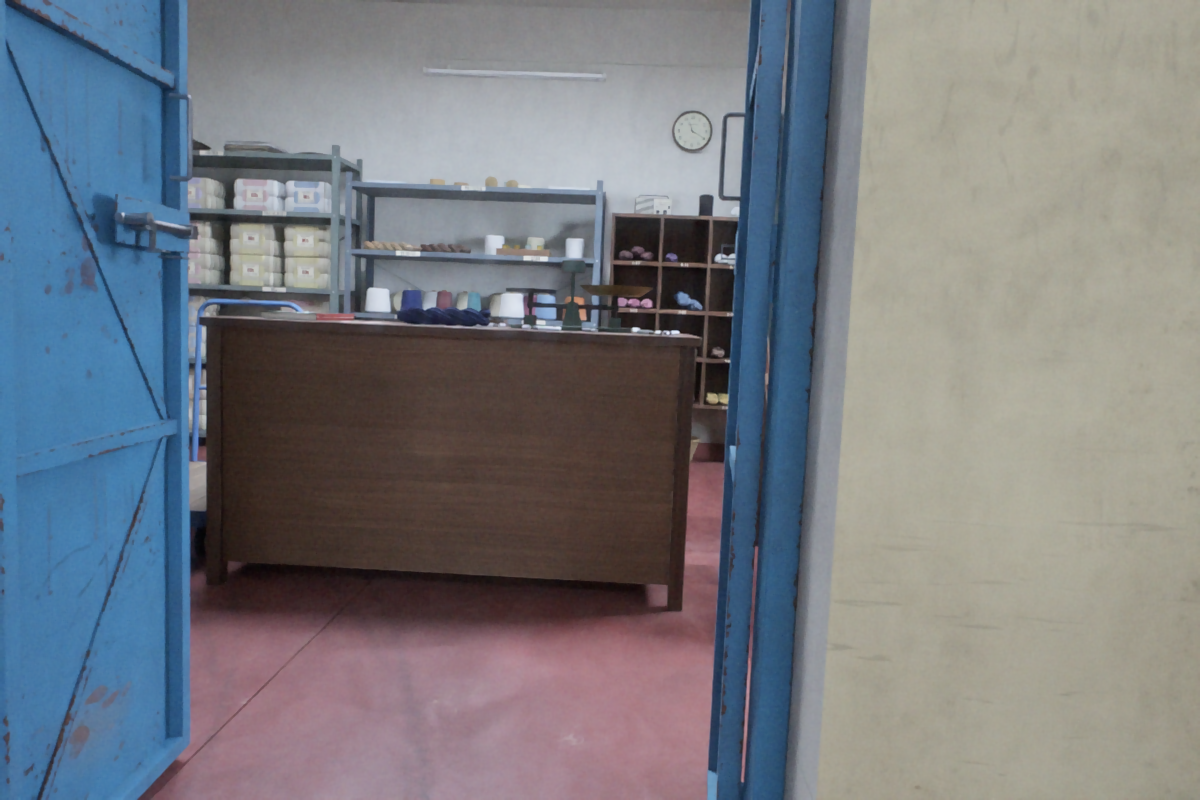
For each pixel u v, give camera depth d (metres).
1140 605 0.841
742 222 1.542
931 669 0.856
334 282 5.233
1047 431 0.829
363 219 5.660
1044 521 0.837
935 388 0.830
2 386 1.126
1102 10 0.791
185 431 1.641
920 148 0.809
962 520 0.840
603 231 5.583
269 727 1.851
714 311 5.593
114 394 1.440
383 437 2.712
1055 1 0.792
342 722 1.887
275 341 2.698
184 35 1.575
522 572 2.733
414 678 2.128
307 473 2.734
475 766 1.727
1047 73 0.798
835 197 0.910
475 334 2.639
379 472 2.723
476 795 1.623
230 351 2.708
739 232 1.490
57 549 1.301
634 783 1.688
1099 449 0.828
